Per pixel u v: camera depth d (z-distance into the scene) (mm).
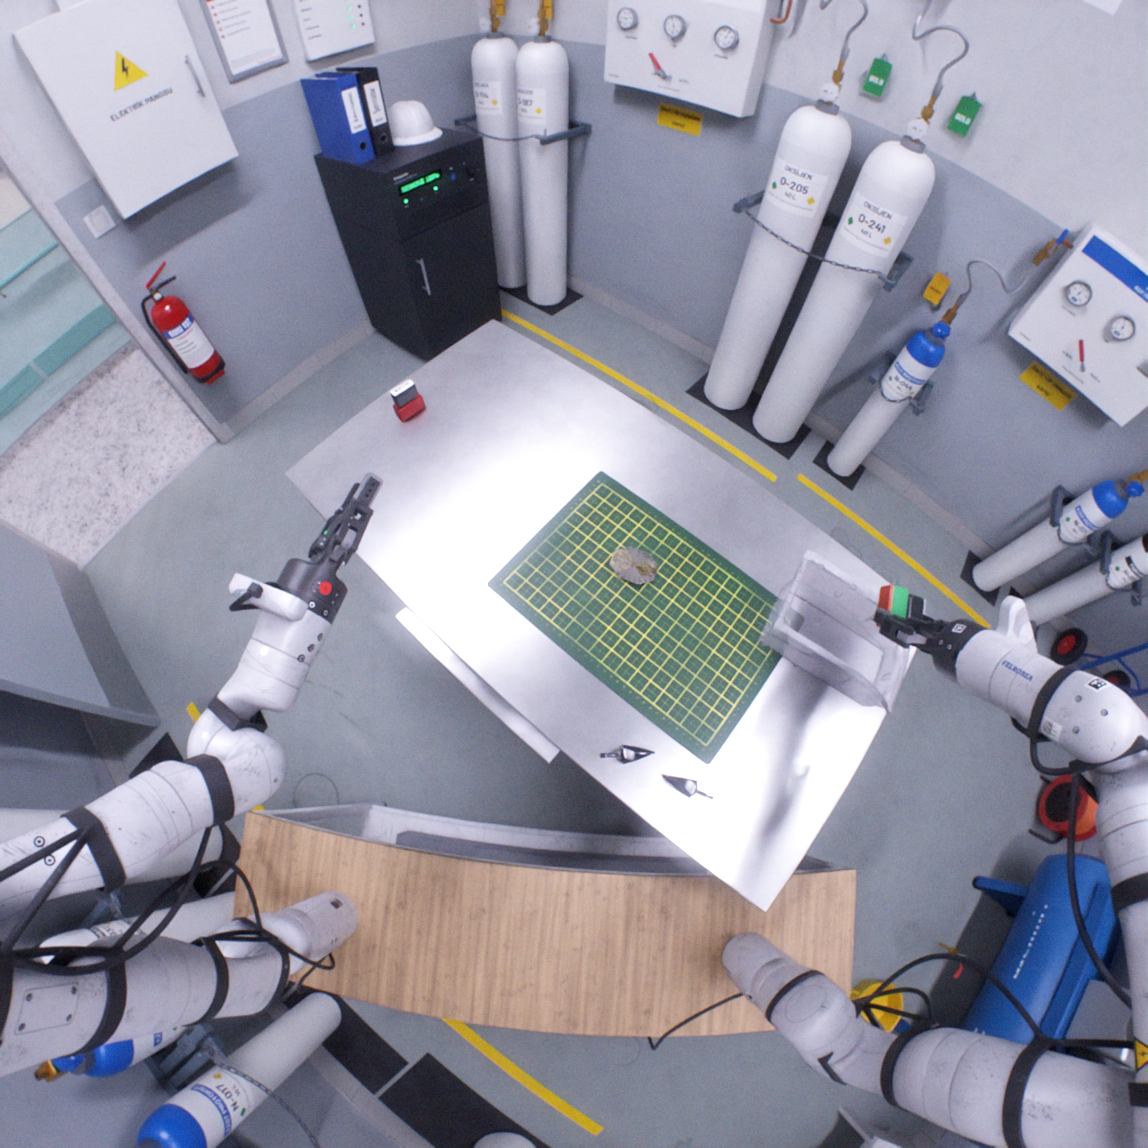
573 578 774
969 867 1314
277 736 1468
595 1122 986
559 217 1955
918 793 1440
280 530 1805
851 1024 382
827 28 860
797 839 614
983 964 1152
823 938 679
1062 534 1324
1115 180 659
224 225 1357
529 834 1260
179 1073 589
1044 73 606
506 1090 1027
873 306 1482
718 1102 1012
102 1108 424
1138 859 190
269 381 2007
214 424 1880
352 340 2248
